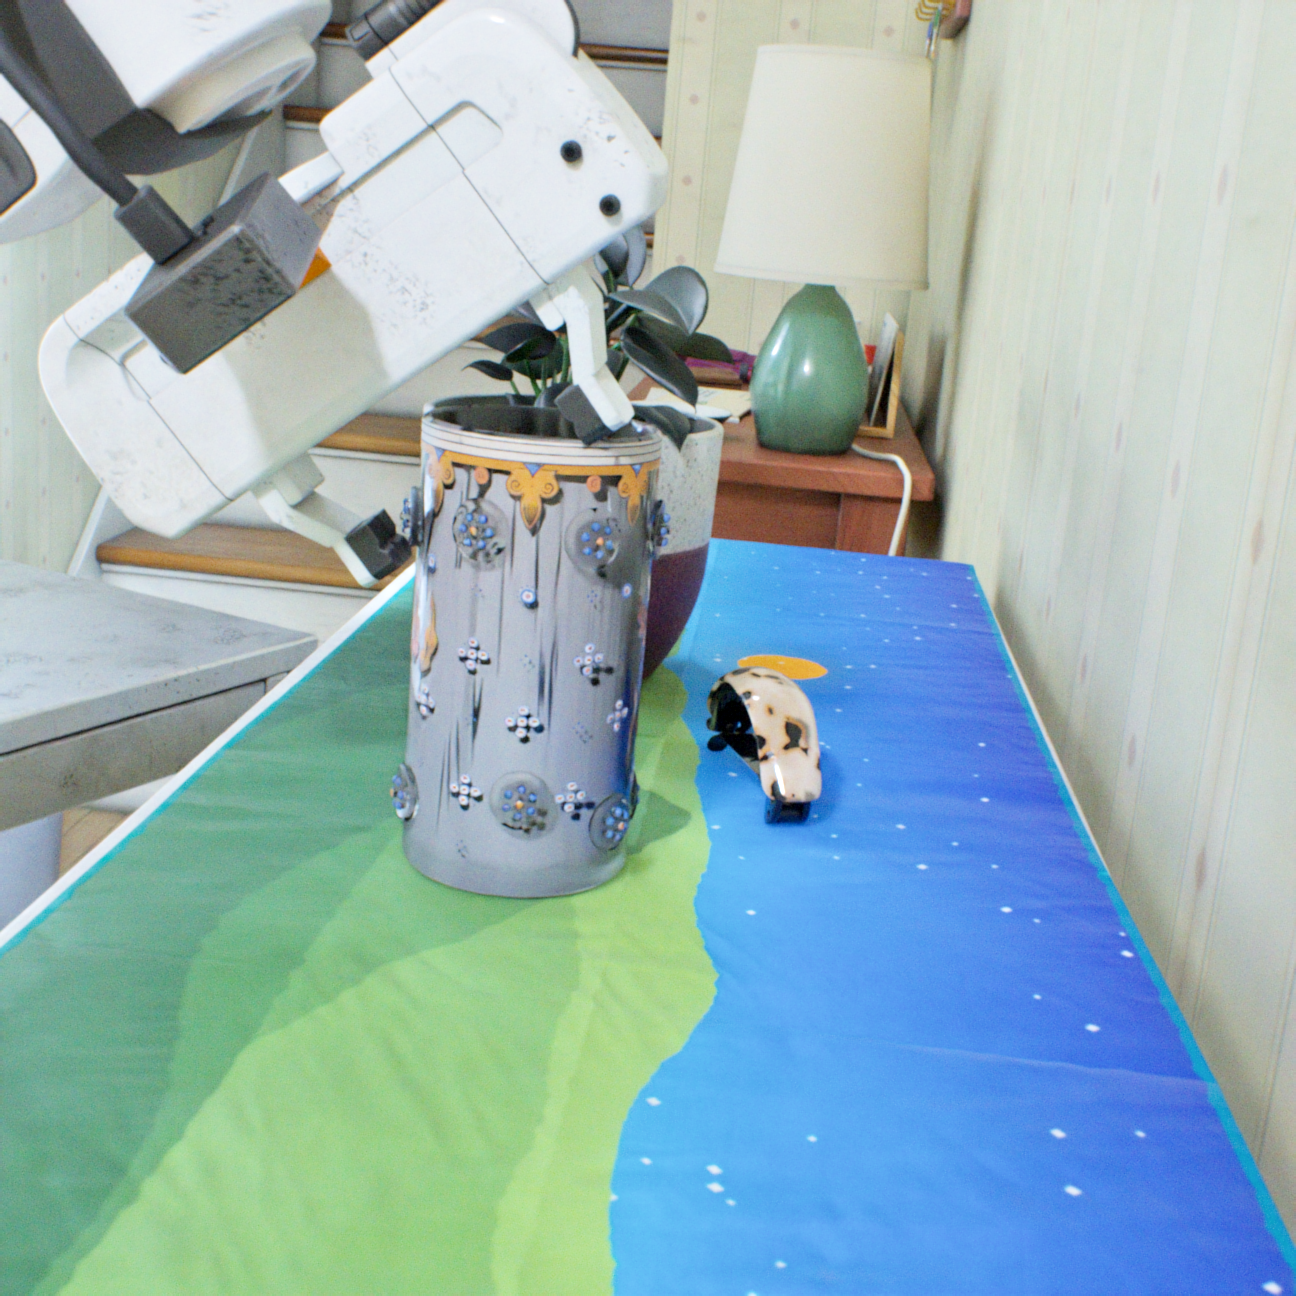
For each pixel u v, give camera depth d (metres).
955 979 0.539
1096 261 0.916
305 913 0.546
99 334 0.528
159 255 0.464
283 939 0.527
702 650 0.903
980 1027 0.508
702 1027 0.492
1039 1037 0.505
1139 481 0.747
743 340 2.544
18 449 2.653
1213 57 0.688
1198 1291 0.390
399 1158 0.415
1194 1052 0.504
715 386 2.120
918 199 1.582
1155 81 0.804
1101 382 0.864
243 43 0.487
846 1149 0.436
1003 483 1.209
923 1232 0.403
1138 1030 0.515
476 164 0.496
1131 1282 0.391
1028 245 1.206
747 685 0.672
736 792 0.691
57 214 0.547
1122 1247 0.404
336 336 0.521
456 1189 0.404
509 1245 0.385
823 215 1.547
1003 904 0.601
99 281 2.892
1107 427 0.835
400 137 0.497
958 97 1.971
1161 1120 0.463
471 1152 0.420
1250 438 0.574
